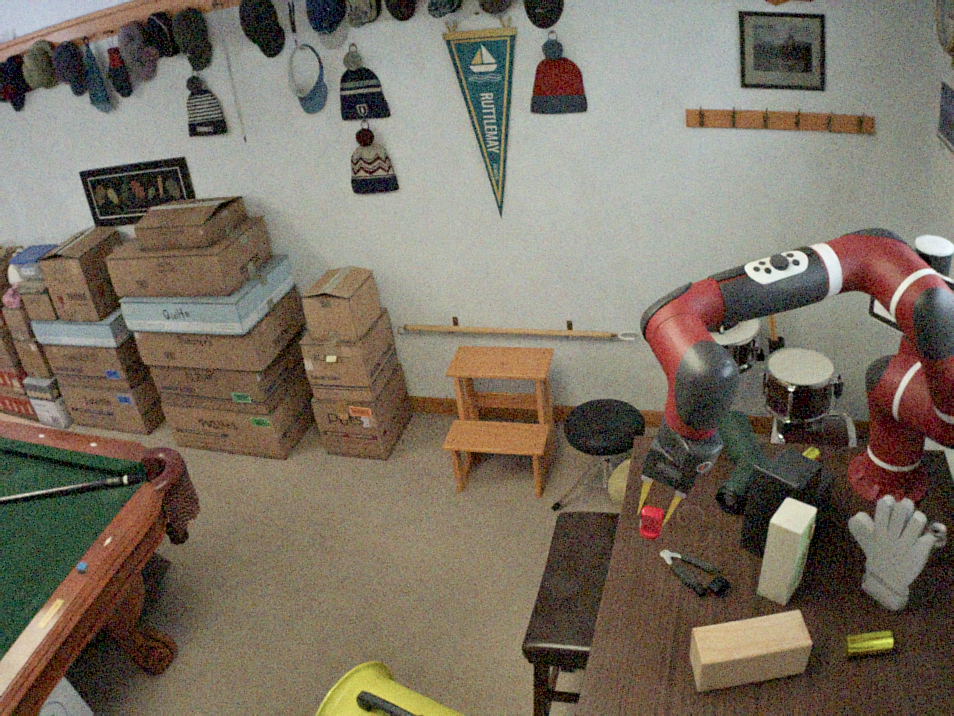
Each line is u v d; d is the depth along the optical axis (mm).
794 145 2539
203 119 3074
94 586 1745
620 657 1358
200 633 2580
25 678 1482
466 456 3253
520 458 3279
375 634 2534
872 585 1355
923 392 1333
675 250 2891
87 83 3078
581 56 2581
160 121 3166
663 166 2724
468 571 2752
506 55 2632
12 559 1885
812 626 1341
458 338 3381
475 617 2561
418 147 2939
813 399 2447
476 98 2751
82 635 1705
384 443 3327
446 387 3547
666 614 1430
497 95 2724
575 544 1858
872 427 1570
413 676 2366
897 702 1154
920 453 1539
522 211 2975
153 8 2843
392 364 3409
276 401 3366
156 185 3349
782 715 1187
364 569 2811
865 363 2910
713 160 2658
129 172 3349
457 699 2272
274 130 3054
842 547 1499
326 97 2904
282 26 2788
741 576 1483
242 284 3112
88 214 3575
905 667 1212
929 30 2164
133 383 3617
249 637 2555
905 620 1303
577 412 2791
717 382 998
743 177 2660
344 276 3122
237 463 3457
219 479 3365
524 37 2595
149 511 1983
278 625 2598
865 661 1246
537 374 2939
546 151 2815
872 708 1157
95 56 3058
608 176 2804
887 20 2196
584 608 1678
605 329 3162
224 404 3356
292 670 2418
